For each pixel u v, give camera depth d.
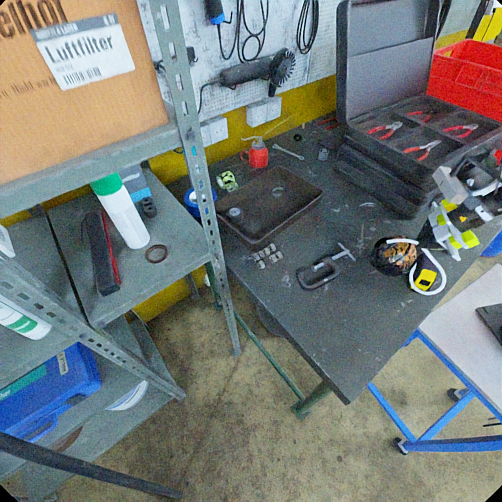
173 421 1.282
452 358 0.696
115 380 0.901
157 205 0.824
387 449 1.189
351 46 0.871
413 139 0.922
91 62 0.320
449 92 1.089
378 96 0.974
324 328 0.659
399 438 1.169
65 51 0.298
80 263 0.686
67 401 0.791
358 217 0.907
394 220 0.893
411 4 0.919
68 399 0.798
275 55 0.928
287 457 1.182
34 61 0.288
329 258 0.768
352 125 0.943
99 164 0.381
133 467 1.171
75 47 0.302
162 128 0.425
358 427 1.247
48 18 0.273
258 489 1.114
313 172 1.078
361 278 0.750
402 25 0.940
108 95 0.354
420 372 1.394
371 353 0.617
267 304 0.706
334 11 1.076
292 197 0.976
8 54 0.271
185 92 0.393
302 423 1.264
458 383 1.354
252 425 1.264
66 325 0.529
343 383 0.578
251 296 0.759
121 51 0.332
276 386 1.373
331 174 1.067
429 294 0.675
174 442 1.228
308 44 1.068
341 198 0.972
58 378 0.807
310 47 1.075
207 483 1.131
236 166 1.119
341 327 0.660
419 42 0.960
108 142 0.391
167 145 0.432
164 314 1.650
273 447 1.207
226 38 0.859
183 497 1.103
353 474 1.137
